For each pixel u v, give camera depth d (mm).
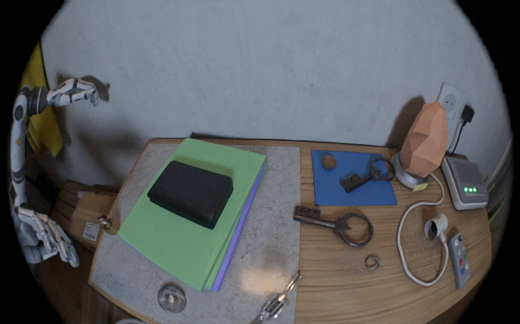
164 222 251
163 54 286
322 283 218
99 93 350
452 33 135
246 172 304
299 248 256
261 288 220
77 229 482
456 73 196
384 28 203
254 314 195
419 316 136
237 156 328
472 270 131
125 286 208
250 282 226
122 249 252
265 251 255
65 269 754
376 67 261
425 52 203
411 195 288
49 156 688
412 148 257
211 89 342
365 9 189
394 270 208
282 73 304
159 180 278
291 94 333
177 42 269
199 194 258
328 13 211
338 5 197
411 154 260
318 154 367
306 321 183
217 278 215
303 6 210
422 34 179
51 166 805
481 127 246
